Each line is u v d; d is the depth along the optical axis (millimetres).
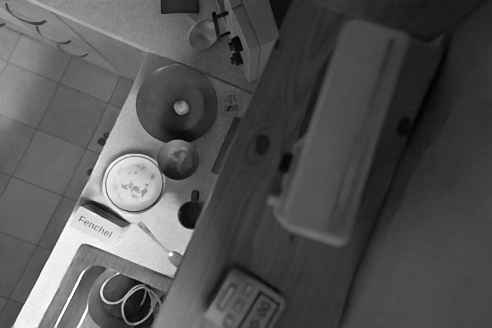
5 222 1902
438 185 311
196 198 990
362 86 288
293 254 392
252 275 391
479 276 227
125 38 1056
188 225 950
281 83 409
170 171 1005
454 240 261
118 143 1030
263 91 408
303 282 390
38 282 998
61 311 989
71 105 1954
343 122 285
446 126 342
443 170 313
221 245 393
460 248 252
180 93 1034
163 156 1000
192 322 387
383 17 452
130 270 997
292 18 415
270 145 403
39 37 1775
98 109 1952
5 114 1950
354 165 276
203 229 395
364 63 290
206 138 1031
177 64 1049
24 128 1943
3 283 1877
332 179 282
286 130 404
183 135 1018
